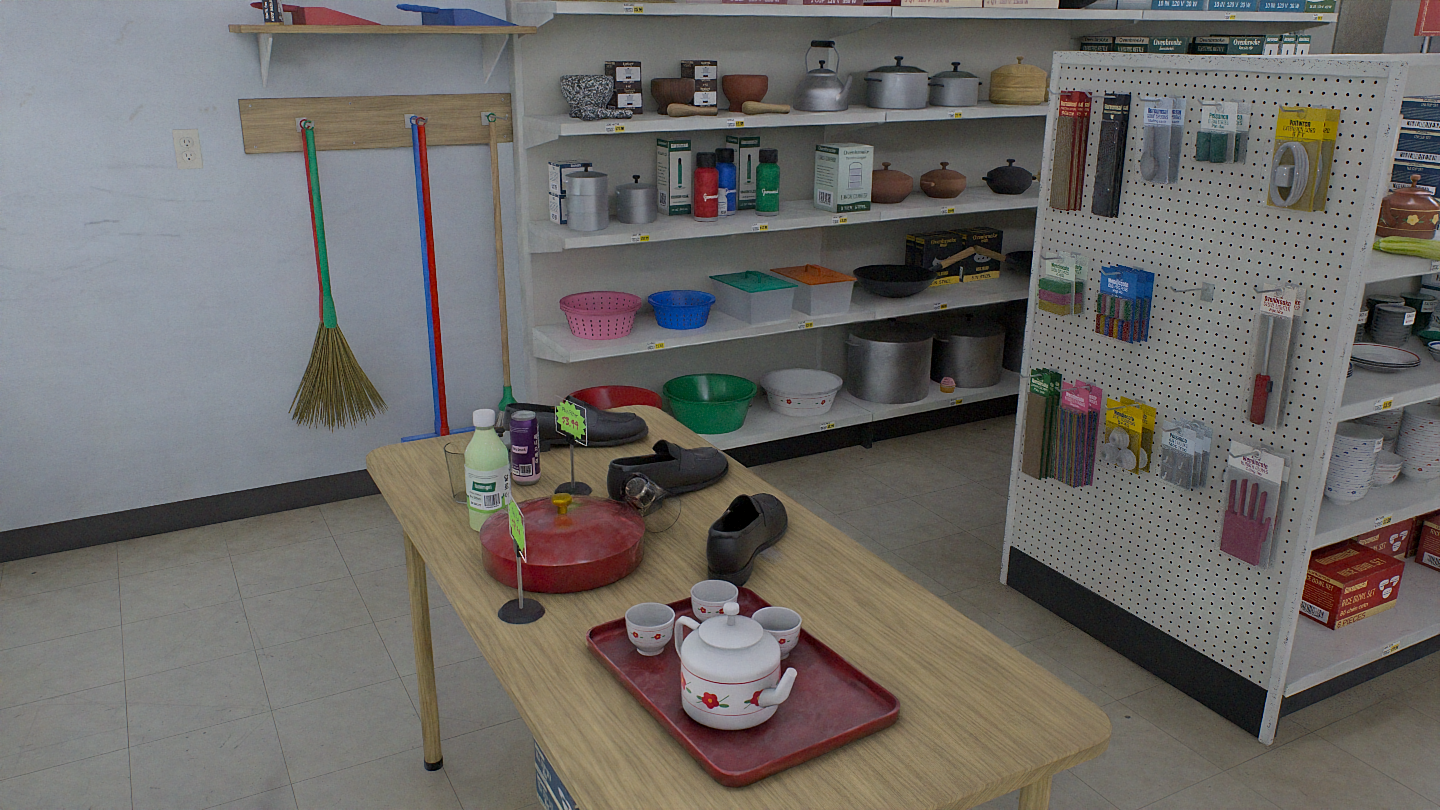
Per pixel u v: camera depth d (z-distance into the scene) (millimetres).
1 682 2743
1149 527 2746
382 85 3472
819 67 4125
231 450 3576
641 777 1265
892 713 1349
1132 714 2642
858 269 4427
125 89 3147
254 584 3228
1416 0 6191
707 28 3868
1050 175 2861
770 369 4418
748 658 1322
